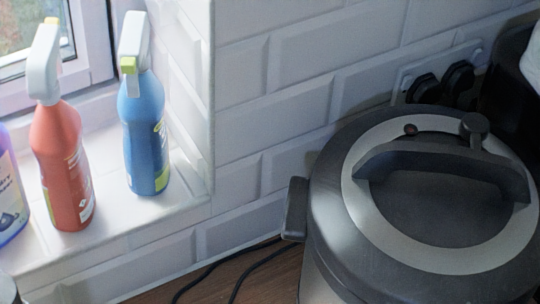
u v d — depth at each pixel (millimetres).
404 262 842
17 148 1061
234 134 988
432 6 1022
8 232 961
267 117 1000
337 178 912
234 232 1143
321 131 1090
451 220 880
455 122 980
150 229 1031
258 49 905
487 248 858
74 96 1092
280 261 1170
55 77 847
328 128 1094
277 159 1074
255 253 1175
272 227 1189
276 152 1064
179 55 964
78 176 934
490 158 865
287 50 932
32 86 812
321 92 1023
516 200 902
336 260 862
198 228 1095
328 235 873
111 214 1020
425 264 840
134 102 925
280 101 992
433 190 905
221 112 953
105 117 1114
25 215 981
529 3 1149
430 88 1091
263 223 1168
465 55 1126
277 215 1173
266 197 1132
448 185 911
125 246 1034
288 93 992
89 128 1108
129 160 991
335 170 921
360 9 953
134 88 875
